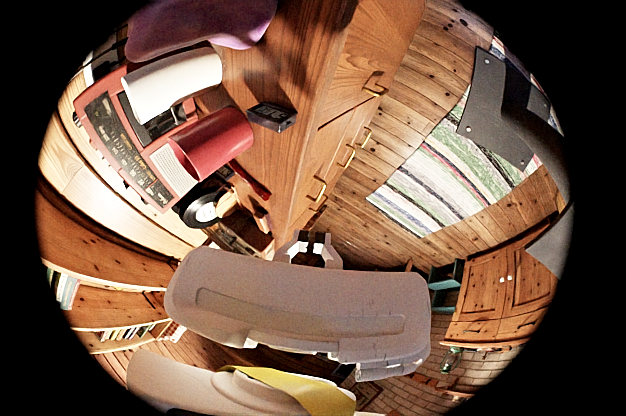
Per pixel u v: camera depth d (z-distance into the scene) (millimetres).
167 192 293
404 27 148
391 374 52
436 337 810
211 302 87
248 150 253
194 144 154
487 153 444
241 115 190
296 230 157
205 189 394
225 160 203
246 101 171
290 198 294
